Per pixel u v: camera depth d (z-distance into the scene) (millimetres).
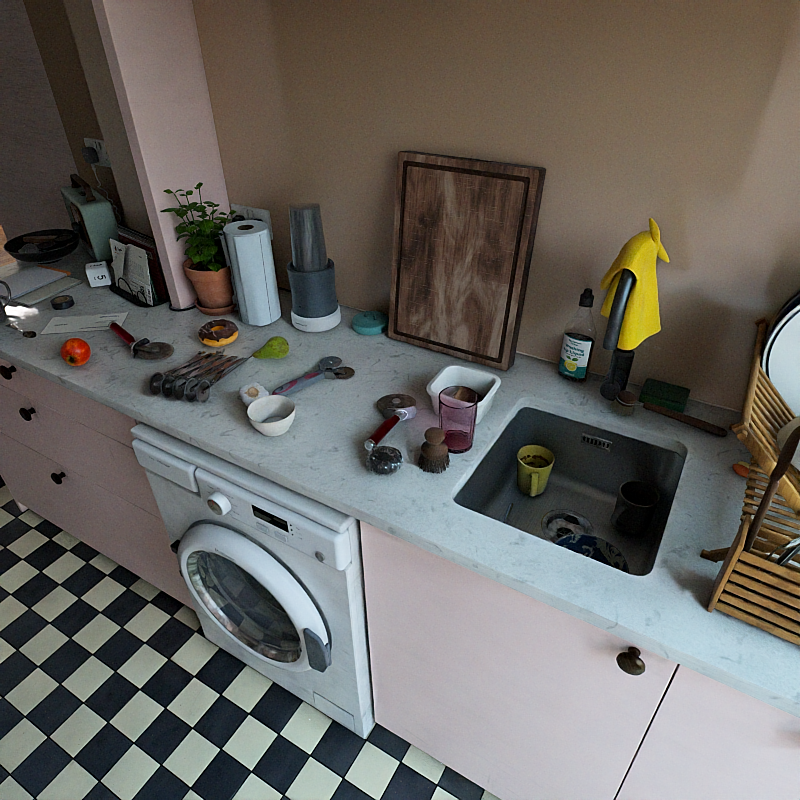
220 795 1490
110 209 1921
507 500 1378
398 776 1521
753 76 985
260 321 1619
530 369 1438
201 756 1566
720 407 1302
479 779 1426
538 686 1097
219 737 1605
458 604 1095
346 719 1573
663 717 959
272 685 1722
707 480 1114
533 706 1140
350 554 1164
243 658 1747
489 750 1324
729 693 857
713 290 1188
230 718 1646
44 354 1522
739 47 975
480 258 1339
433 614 1156
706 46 997
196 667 1770
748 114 1015
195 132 1589
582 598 905
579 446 1350
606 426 1283
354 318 1614
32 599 1973
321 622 1322
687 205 1134
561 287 1353
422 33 1224
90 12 1534
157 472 1353
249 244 1501
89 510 1886
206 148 1635
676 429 1241
